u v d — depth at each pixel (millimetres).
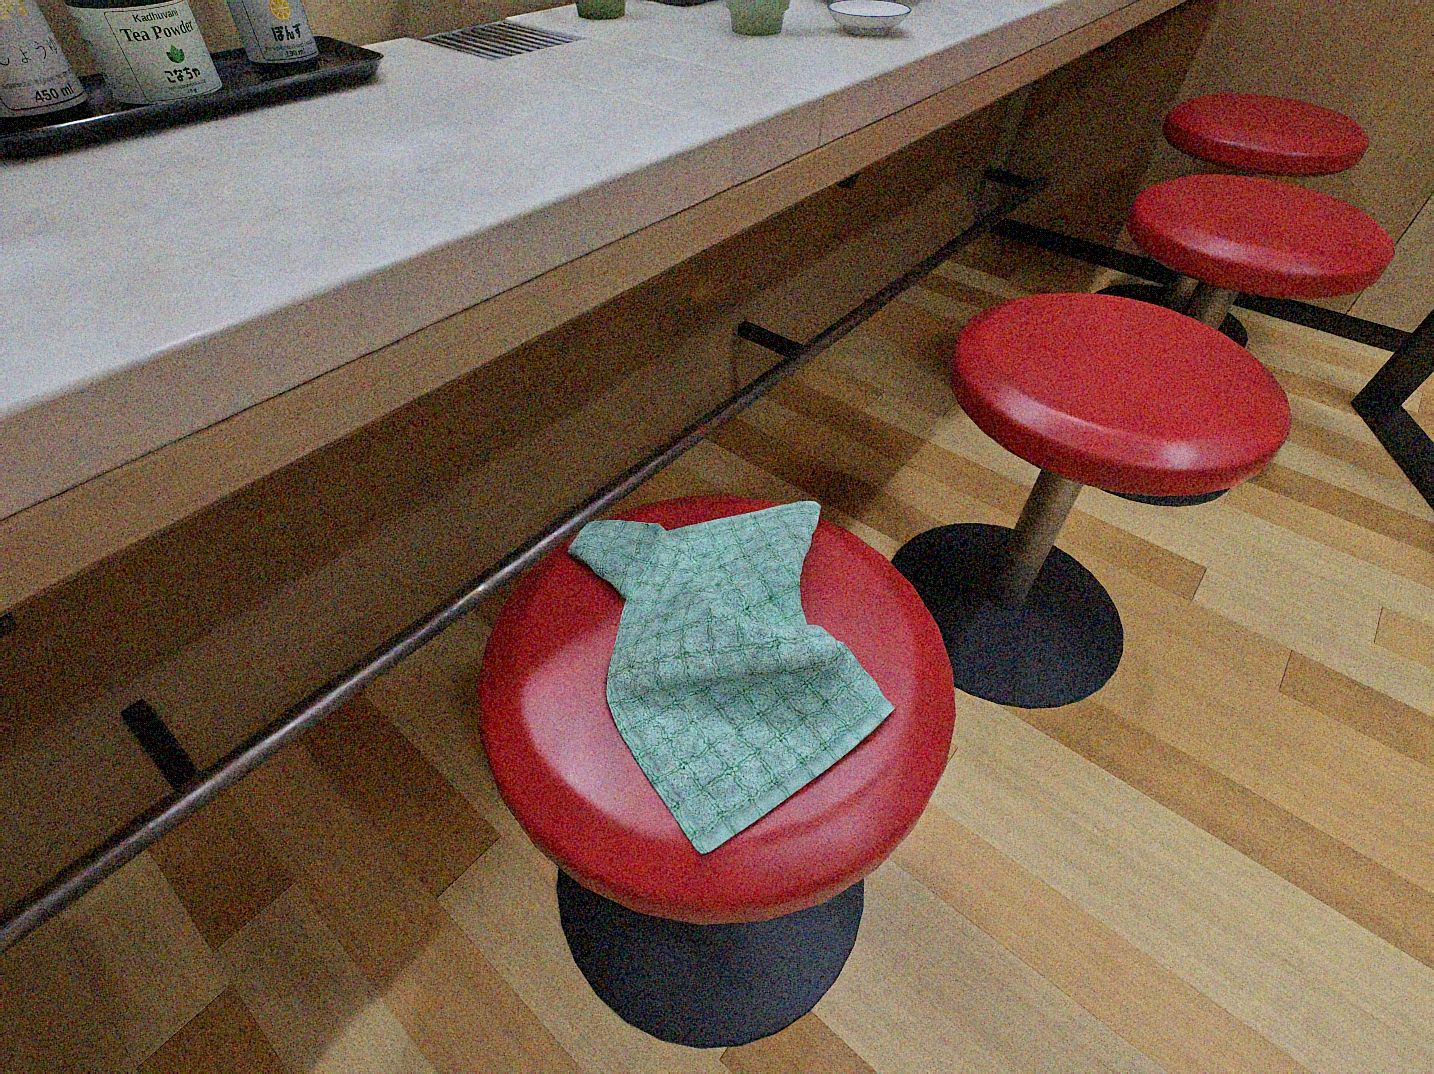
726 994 757
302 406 388
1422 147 1467
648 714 481
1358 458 1407
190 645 822
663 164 509
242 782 926
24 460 305
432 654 1066
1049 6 889
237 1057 726
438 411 936
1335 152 1331
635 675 481
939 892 841
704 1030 737
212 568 799
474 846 873
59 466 316
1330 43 1470
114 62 517
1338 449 1426
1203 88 1633
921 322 1758
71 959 786
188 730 872
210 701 877
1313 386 1579
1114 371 787
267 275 375
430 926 811
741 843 429
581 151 510
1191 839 888
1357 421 1491
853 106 659
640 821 437
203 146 508
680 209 545
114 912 819
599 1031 744
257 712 939
